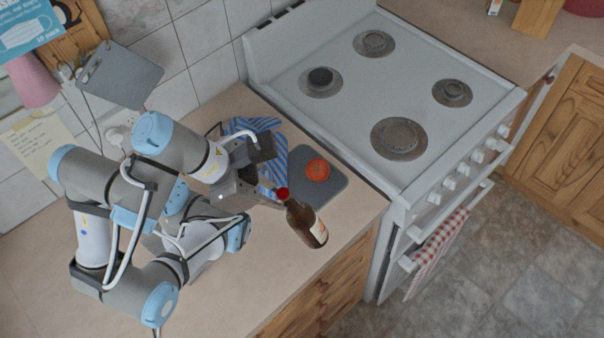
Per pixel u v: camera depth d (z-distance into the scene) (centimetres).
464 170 128.2
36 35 82.8
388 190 117.9
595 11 152.7
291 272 107.9
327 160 125.2
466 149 122.6
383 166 121.8
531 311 187.9
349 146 125.8
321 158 118.7
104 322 102.7
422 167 121.2
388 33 151.5
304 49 144.6
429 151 124.0
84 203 66.3
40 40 83.8
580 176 182.5
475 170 151.7
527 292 192.3
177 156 63.8
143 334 100.9
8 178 107.0
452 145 124.0
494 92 135.3
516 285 194.2
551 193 199.6
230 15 124.8
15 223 116.2
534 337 182.1
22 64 87.1
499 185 222.1
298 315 129.5
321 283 119.1
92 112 112.3
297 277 107.2
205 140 68.6
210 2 117.3
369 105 134.0
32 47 83.6
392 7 161.8
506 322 185.7
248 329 100.8
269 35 131.3
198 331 100.9
